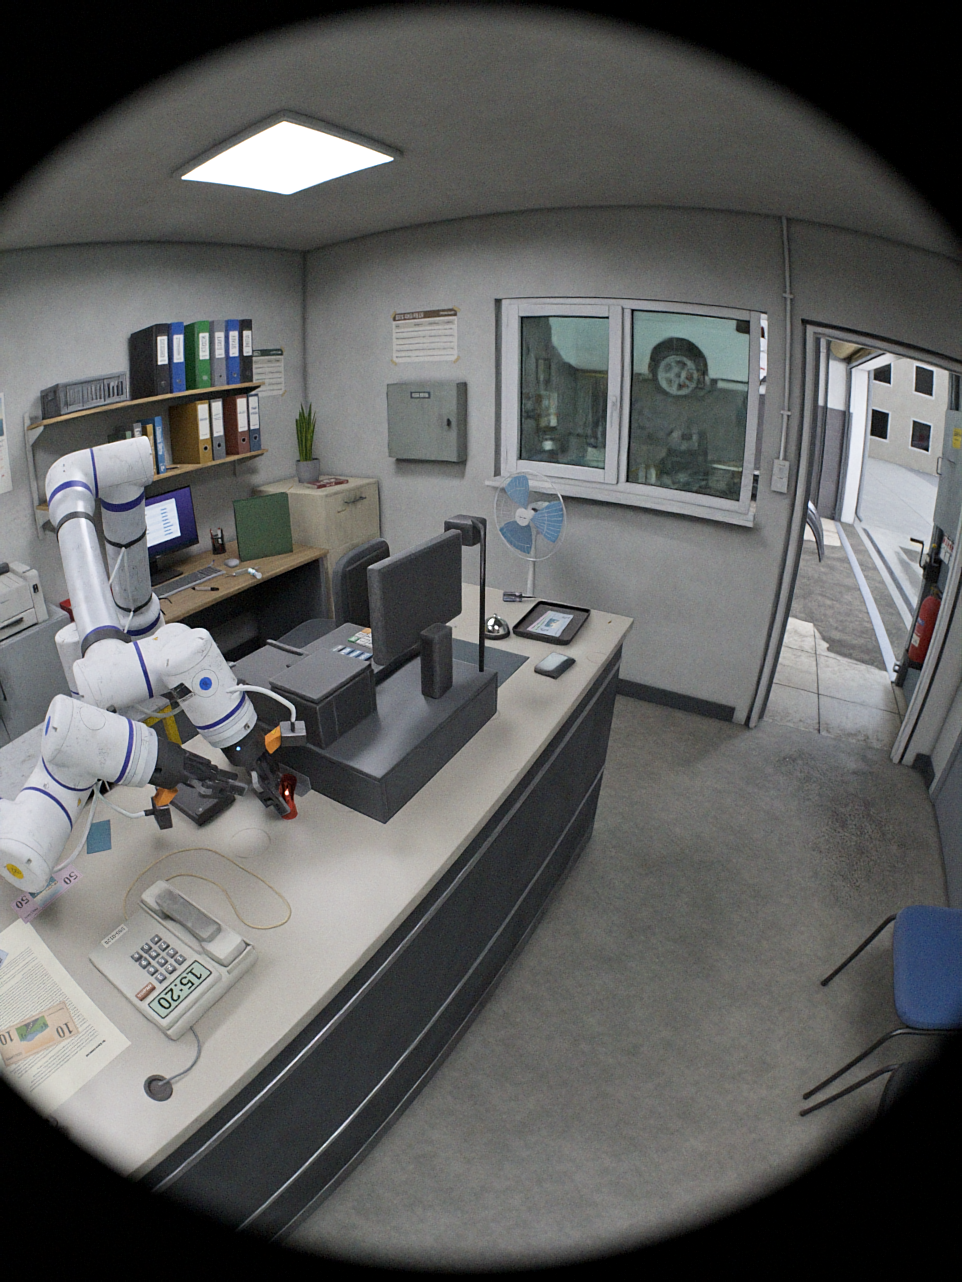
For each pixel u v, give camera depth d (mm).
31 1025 466
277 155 1327
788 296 1844
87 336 1984
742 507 2398
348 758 943
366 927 743
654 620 2826
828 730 2656
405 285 2755
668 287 2128
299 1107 665
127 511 1165
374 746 975
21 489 1940
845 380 6510
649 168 1512
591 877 1924
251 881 807
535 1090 1174
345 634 1323
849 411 6652
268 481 3326
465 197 2078
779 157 1115
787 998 1324
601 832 2135
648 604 2812
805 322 1940
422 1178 915
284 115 1042
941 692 2088
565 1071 1225
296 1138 670
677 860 1965
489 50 788
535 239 2317
